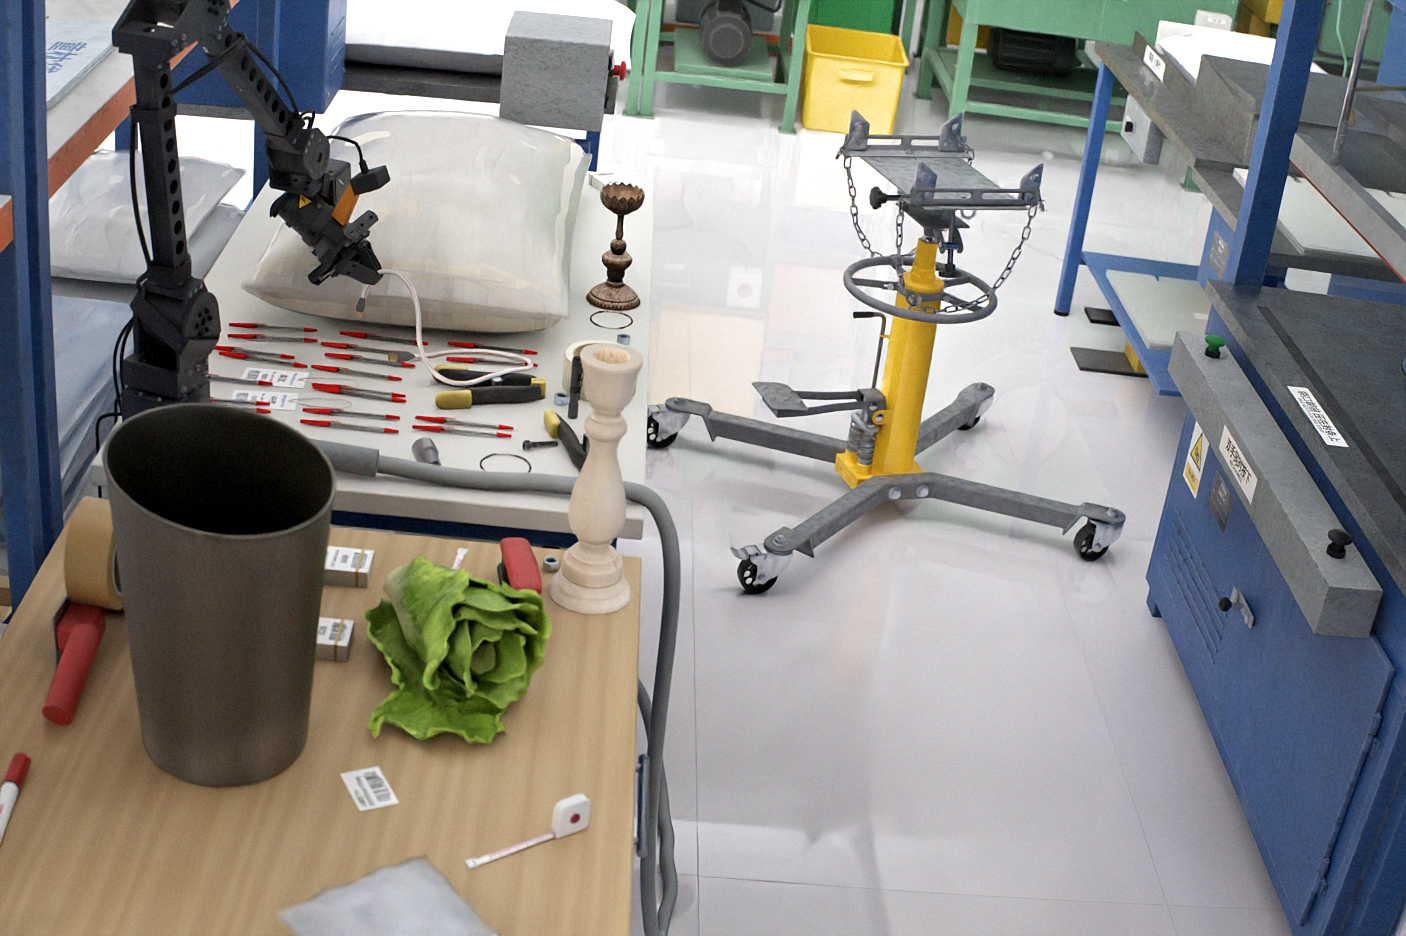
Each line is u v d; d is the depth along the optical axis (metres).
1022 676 3.481
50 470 2.085
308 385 2.419
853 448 3.996
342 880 1.587
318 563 1.602
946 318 3.694
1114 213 6.166
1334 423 2.865
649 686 3.315
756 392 4.502
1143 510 4.172
